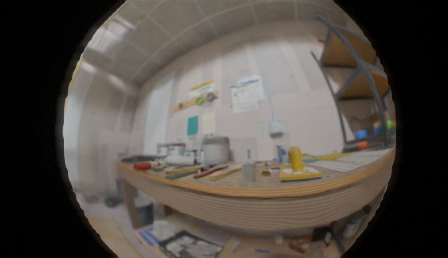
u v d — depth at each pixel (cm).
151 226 61.4
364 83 30.6
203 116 102.6
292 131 70.4
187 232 60.8
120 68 125.3
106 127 124.7
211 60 116.3
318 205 13.4
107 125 127.0
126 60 115.6
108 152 124.0
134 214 53.9
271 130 71.3
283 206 16.1
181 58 147.9
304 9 56.5
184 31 104.4
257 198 18.4
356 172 10.5
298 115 70.3
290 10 67.2
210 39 126.0
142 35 85.6
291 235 52.6
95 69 76.7
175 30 98.9
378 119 26.1
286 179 18.0
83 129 71.3
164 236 53.0
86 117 78.1
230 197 20.4
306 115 67.8
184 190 25.1
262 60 89.7
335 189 12.6
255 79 88.7
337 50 43.1
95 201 55.6
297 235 50.5
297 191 14.9
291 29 82.4
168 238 47.9
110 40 81.7
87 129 81.2
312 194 14.5
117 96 146.9
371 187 7.2
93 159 88.3
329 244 22.5
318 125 63.1
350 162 18.0
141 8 39.6
